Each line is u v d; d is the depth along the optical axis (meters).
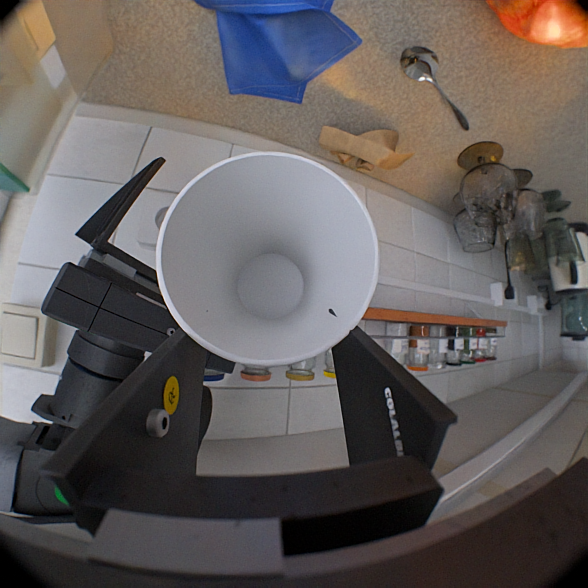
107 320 0.093
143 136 0.325
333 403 0.397
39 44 0.110
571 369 1.031
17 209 0.238
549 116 0.234
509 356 0.703
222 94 0.304
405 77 0.252
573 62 0.145
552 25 0.088
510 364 0.703
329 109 0.328
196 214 0.088
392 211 0.522
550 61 0.159
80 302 0.083
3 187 0.132
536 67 0.175
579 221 0.478
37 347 0.213
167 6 0.164
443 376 0.526
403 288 0.496
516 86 0.212
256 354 0.076
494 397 0.534
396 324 0.414
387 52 0.221
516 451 0.234
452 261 0.597
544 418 0.309
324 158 0.449
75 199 0.274
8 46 0.080
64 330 0.252
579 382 0.496
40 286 0.243
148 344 0.111
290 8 0.165
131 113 0.311
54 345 0.241
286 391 0.367
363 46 0.218
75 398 0.119
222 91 0.298
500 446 0.249
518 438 0.261
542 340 0.871
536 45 0.150
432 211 0.581
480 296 0.643
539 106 0.226
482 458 0.229
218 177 0.082
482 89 0.236
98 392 0.128
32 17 0.087
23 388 0.213
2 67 0.093
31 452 0.094
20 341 0.203
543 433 0.285
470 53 0.193
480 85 0.231
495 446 0.252
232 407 0.331
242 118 0.355
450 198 0.532
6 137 0.216
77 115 0.278
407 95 0.280
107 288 0.093
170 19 0.180
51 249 0.254
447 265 0.584
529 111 0.241
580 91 0.174
